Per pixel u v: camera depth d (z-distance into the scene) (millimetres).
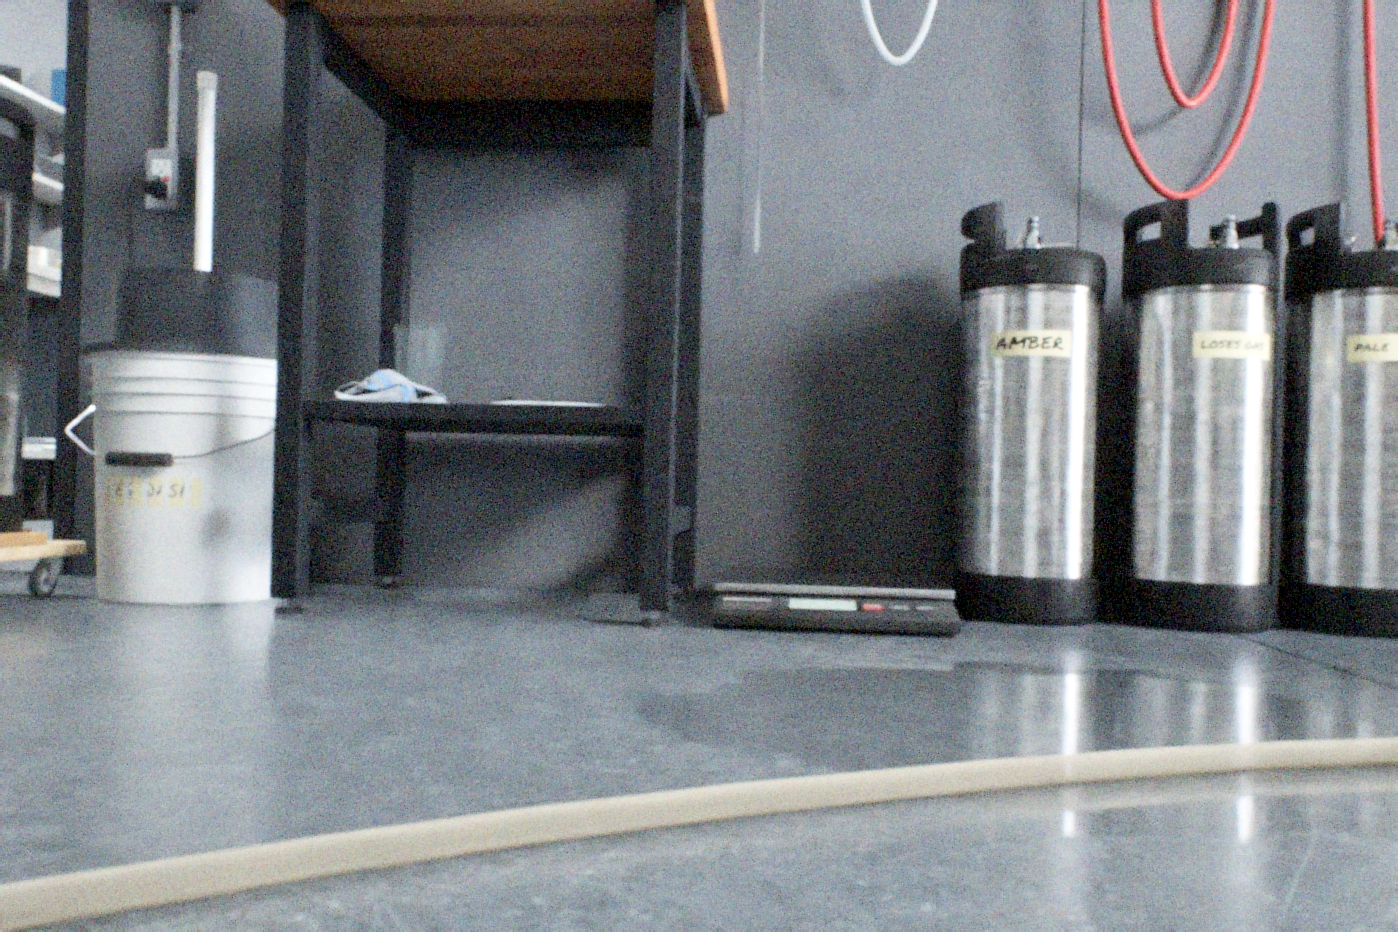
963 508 1718
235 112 2037
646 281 1970
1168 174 1897
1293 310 1706
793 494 1944
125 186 2053
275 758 762
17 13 4649
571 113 1915
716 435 1956
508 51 1710
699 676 1128
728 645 1352
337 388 2015
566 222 1983
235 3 2039
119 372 1610
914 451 1927
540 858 573
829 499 1938
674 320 1502
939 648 1374
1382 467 1599
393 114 1884
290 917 490
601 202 1978
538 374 1984
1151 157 1899
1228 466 1606
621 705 971
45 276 3934
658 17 1508
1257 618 1615
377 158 2013
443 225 2002
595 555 1972
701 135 1884
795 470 1944
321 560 2014
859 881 552
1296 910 531
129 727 844
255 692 990
